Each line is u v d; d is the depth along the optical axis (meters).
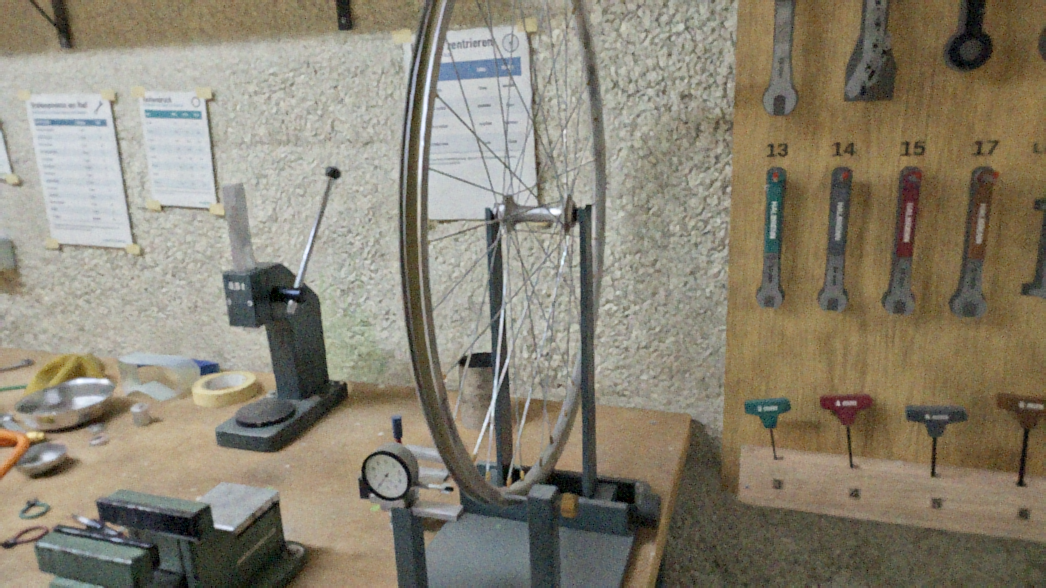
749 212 1.081
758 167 1.060
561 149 1.182
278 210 1.373
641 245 1.183
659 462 1.069
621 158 1.157
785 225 1.070
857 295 1.065
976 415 1.058
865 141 1.009
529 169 1.200
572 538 0.880
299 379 1.244
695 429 1.238
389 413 1.265
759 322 1.118
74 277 1.581
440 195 1.260
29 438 1.144
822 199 1.045
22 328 1.674
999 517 1.028
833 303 1.078
